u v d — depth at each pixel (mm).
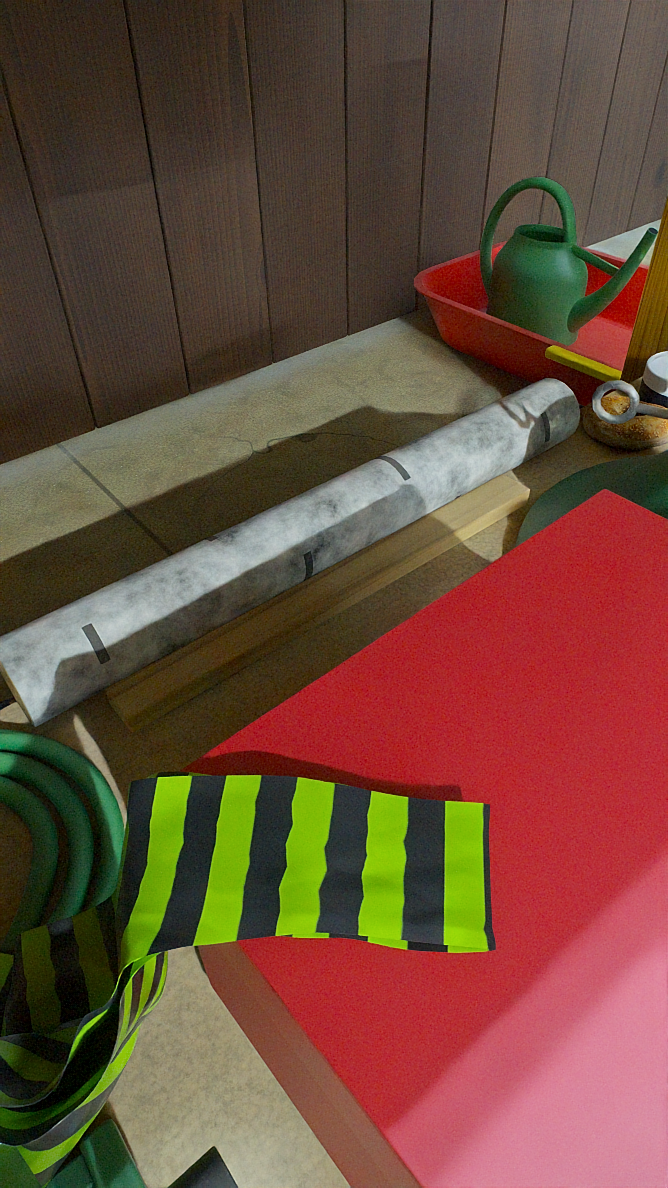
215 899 273
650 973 255
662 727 329
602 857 285
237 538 625
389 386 1379
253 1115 389
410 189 1445
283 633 622
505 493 752
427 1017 246
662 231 880
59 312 1146
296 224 1327
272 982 255
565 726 330
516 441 763
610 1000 249
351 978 256
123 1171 363
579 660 358
